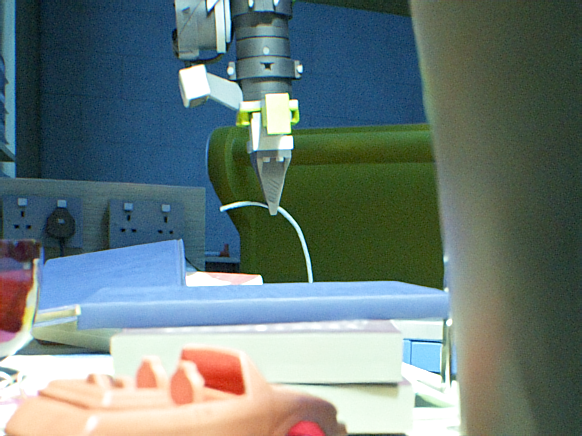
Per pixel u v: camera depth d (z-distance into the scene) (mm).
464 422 192
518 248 162
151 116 4536
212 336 346
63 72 4352
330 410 280
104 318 365
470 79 164
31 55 3927
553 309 158
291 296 403
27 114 3788
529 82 152
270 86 797
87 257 741
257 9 769
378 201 2060
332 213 2112
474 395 183
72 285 645
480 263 173
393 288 461
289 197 2154
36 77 4175
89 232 1570
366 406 363
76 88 4384
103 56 4412
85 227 1567
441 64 174
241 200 2128
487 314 173
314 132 2105
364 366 357
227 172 2056
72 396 224
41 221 1509
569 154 150
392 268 2066
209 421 240
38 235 1510
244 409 251
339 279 2125
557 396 161
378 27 4917
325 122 4877
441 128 181
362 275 2099
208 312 377
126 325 368
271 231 2186
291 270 2176
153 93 4525
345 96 4900
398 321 755
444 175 185
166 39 4513
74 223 1505
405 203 2033
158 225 1583
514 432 171
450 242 188
